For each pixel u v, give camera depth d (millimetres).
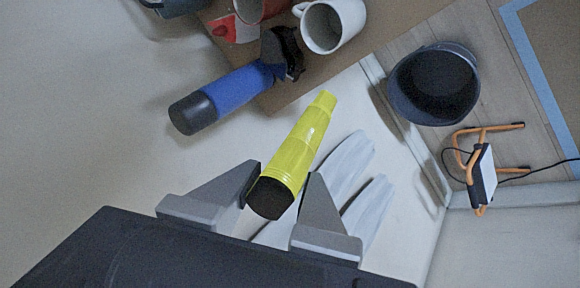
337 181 818
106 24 577
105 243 97
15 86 462
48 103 483
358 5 416
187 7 581
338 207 871
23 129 454
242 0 494
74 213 468
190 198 123
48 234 441
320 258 107
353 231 783
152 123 584
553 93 931
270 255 87
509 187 1192
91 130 513
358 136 927
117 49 578
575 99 905
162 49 639
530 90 965
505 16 896
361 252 105
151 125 582
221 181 143
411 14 403
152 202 546
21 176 439
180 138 613
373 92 1184
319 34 457
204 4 617
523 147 1079
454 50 886
